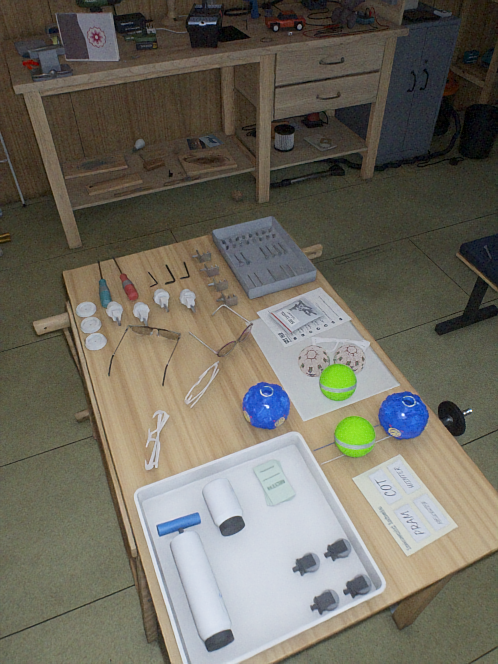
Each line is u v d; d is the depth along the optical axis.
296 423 1.148
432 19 2.898
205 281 1.484
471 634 1.499
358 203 3.117
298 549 0.950
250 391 1.105
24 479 1.855
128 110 3.047
